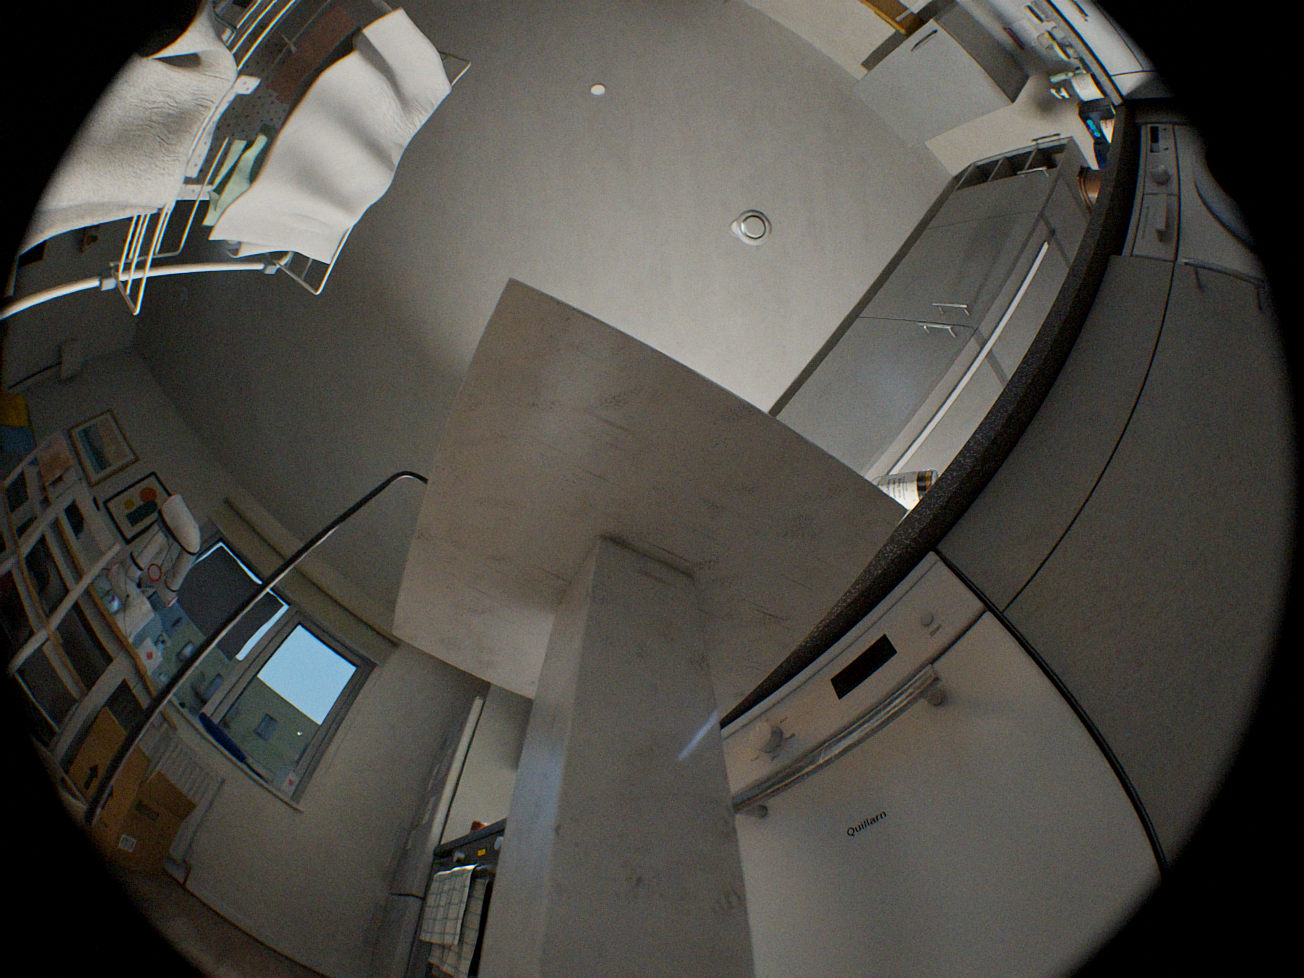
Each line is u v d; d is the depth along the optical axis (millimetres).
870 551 381
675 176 1506
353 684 1955
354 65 244
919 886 168
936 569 395
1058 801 121
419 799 1504
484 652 432
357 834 1130
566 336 307
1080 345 310
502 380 319
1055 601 246
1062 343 328
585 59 1240
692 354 1820
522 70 1251
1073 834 85
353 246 1563
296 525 2178
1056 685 226
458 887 566
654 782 172
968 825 180
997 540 349
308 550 220
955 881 145
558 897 99
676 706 229
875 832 250
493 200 1533
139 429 1408
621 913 100
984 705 250
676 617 315
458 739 1582
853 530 371
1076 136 464
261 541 1944
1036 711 197
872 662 399
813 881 253
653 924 98
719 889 123
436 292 1690
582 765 165
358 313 1703
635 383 321
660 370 317
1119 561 190
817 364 1825
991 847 145
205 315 1587
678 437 337
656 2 1070
